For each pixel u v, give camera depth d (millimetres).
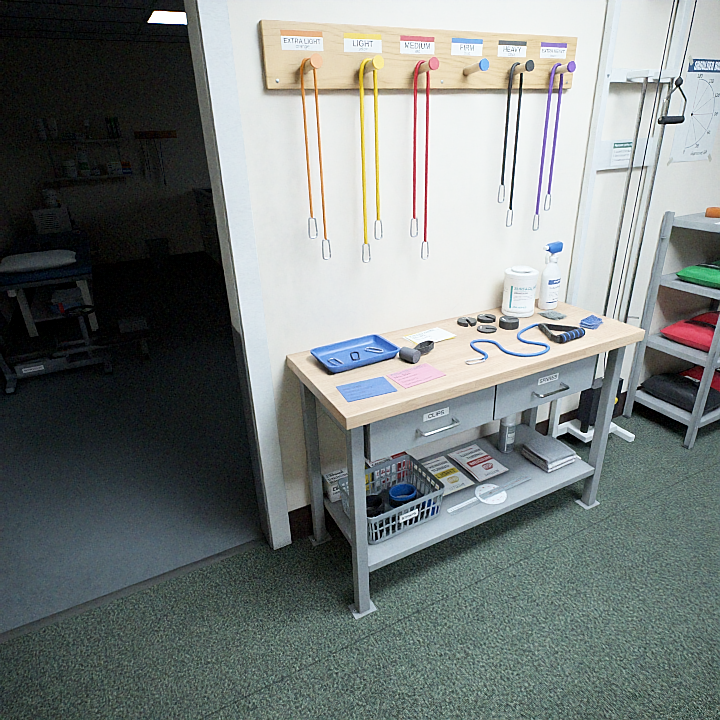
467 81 1624
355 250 1679
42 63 5168
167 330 4217
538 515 2092
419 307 1885
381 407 1359
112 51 5394
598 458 2026
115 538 2053
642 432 2618
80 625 1691
